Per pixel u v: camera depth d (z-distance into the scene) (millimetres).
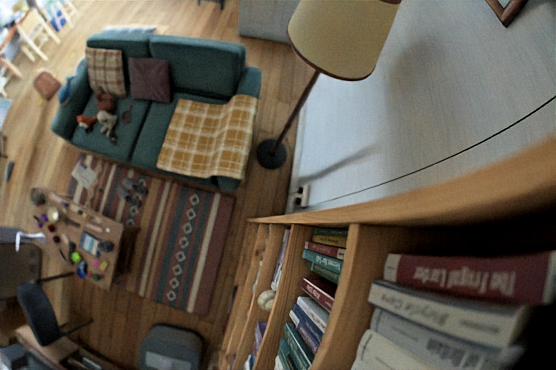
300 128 1894
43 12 2266
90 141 1471
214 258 1608
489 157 201
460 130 290
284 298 390
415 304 105
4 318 786
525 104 114
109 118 1390
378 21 414
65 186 1765
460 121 292
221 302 1480
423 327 83
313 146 1456
